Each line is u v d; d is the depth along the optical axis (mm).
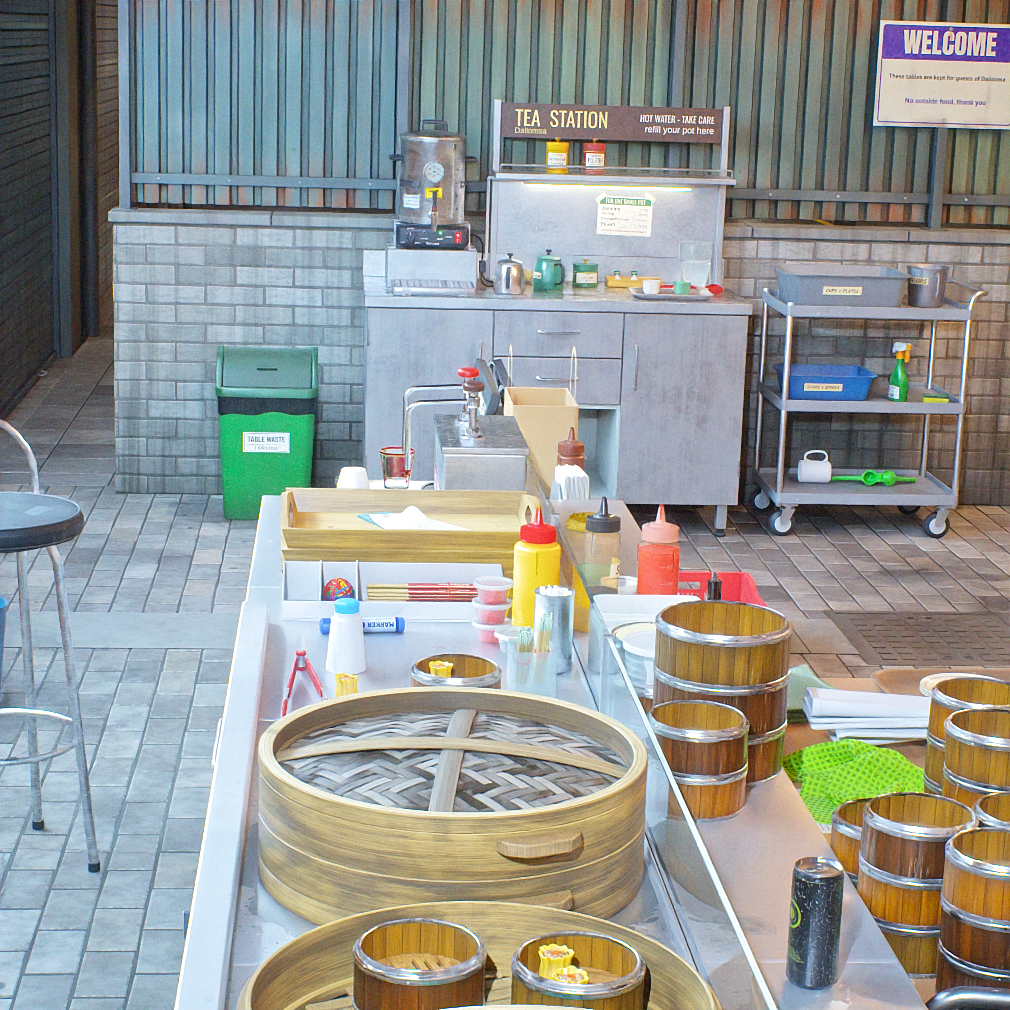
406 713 2613
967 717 2597
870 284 7676
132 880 4508
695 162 8174
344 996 2101
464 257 7685
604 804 2277
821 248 8176
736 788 2632
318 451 8202
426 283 7674
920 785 2916
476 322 7488
